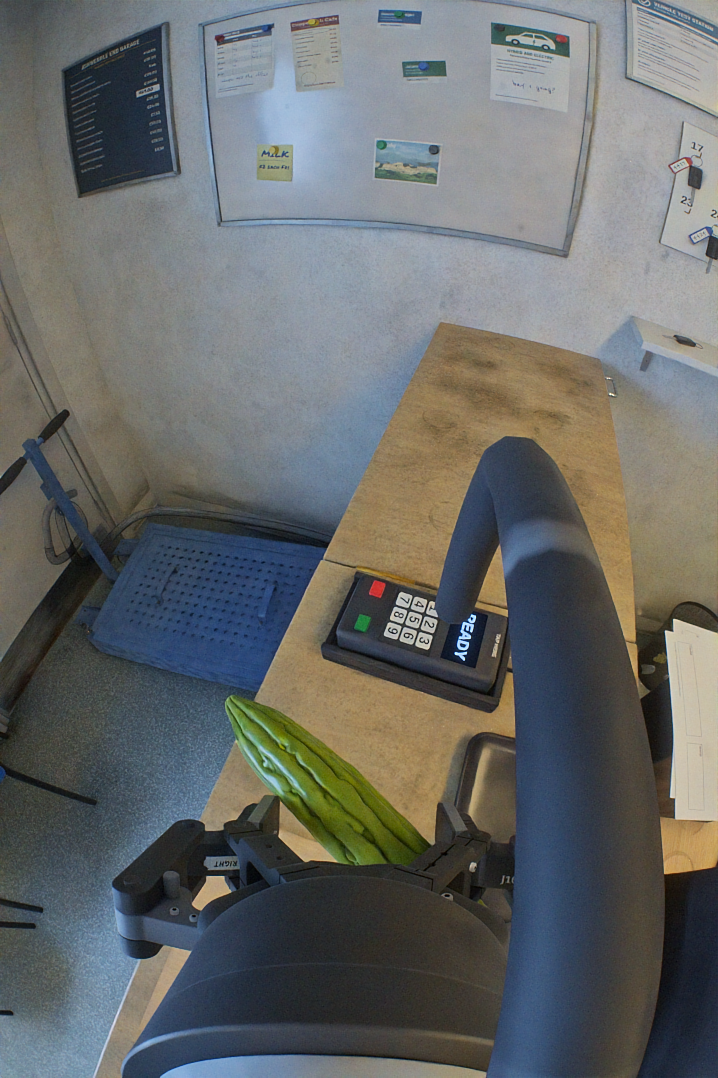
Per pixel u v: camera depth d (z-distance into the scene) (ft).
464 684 1.334
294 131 2.213
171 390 4.607
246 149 2.378
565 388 2.586
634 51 0.980
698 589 4.245
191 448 5.282
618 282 2.429
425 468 2.074
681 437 3.102
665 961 0.905
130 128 2.252
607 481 2.050
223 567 5.072
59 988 2.597
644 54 0.962
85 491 5.012
